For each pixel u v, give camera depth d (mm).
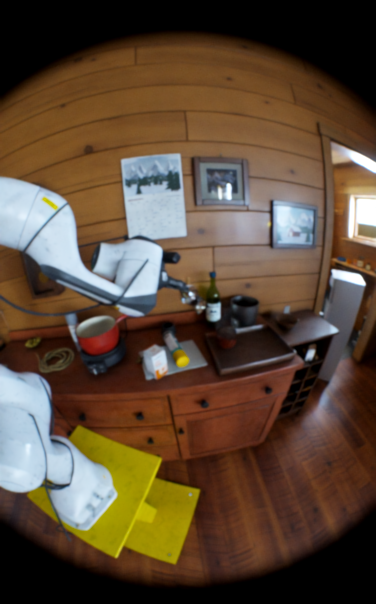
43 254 241
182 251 948
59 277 270
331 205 872
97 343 726
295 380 1074
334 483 681
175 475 991
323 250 1005
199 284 1034
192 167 770
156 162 735
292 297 1136
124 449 499
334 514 488
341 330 1314
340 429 1036
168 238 913
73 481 277
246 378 692
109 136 650
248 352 811
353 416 1089
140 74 488
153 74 497
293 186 834
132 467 442
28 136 546
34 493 300
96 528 254
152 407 732
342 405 1228
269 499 742
